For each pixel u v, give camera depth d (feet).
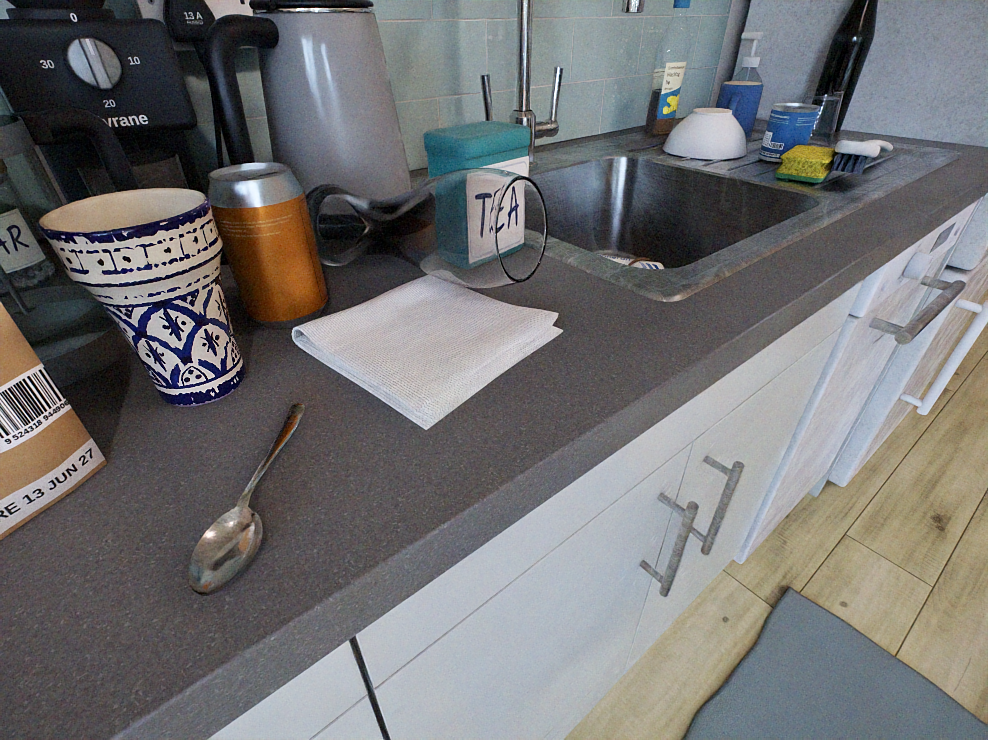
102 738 0.569
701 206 2.649
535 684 1.912
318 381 1.123
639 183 2.892
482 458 0.921
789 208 2.325
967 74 2.958
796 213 2.304
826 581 3.916
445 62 2.522
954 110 3.055
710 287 1.489
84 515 0.825
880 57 3.225
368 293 1.482
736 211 2.516
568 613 1.786
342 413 1.031
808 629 3.587
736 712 3.158
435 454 0.931
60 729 0.576
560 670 2.042
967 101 2.998
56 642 0.657
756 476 2.781
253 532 0.771
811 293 1.479
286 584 0.720
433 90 2.547
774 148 2.732
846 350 2.604
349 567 0.741
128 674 0.624
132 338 0.943
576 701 2.458
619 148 3.071
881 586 3.878
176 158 1.663
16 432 0.768
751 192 2.433
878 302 2.508
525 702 1.934
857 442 4.243
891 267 2.341
